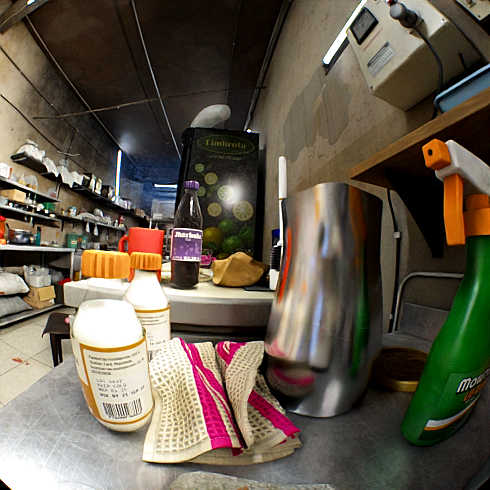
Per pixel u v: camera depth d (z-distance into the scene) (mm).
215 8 1188
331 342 135
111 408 86
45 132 1773
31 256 1876
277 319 174
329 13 487
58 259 2227
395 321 342
